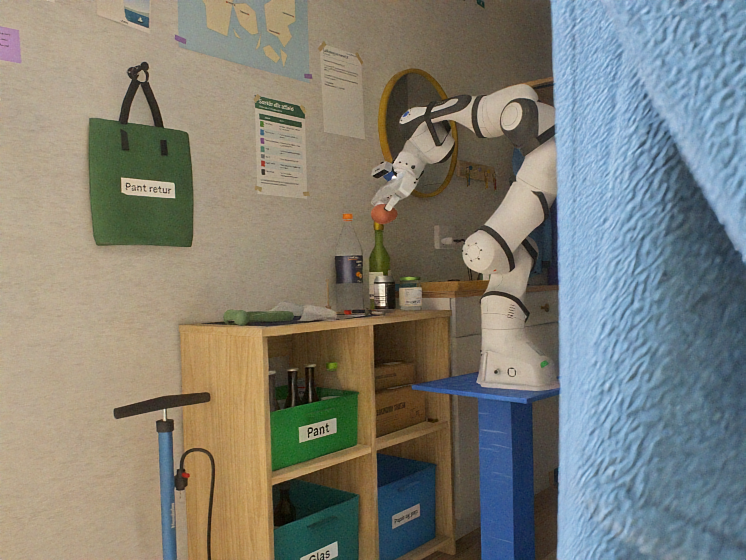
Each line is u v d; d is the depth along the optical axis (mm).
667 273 196
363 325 1873
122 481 1693
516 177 1664
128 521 1704
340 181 2327
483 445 1740
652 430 199
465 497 2269
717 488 192
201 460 1766
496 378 1689
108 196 1608
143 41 1754
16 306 1503
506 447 1691
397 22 2586
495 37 3161
